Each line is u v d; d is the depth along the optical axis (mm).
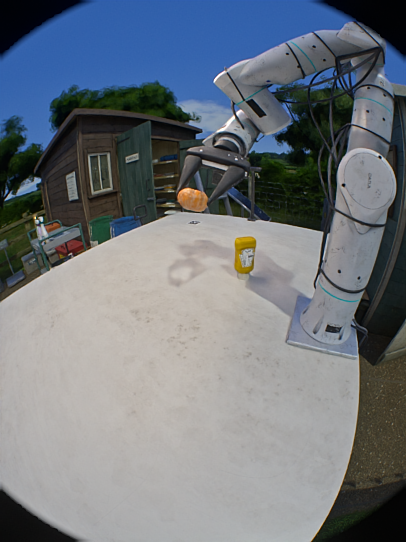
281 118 327
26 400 220
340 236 294
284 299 552
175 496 128
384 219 221
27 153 6628
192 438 230
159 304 558
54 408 233
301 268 715
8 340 359
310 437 197
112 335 444
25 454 102
